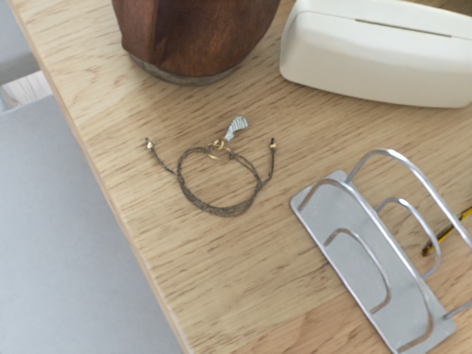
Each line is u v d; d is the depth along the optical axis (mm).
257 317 550
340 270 570
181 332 537
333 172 602
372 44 578
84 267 845
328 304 562
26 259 837
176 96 610
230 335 541
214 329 541
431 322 492
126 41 514
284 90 629
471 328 574
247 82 626
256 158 600
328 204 590
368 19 586
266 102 622
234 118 611
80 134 584
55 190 874
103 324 824
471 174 627
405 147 627
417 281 482
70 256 847
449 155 631
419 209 606
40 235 851
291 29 593
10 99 1411
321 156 611
